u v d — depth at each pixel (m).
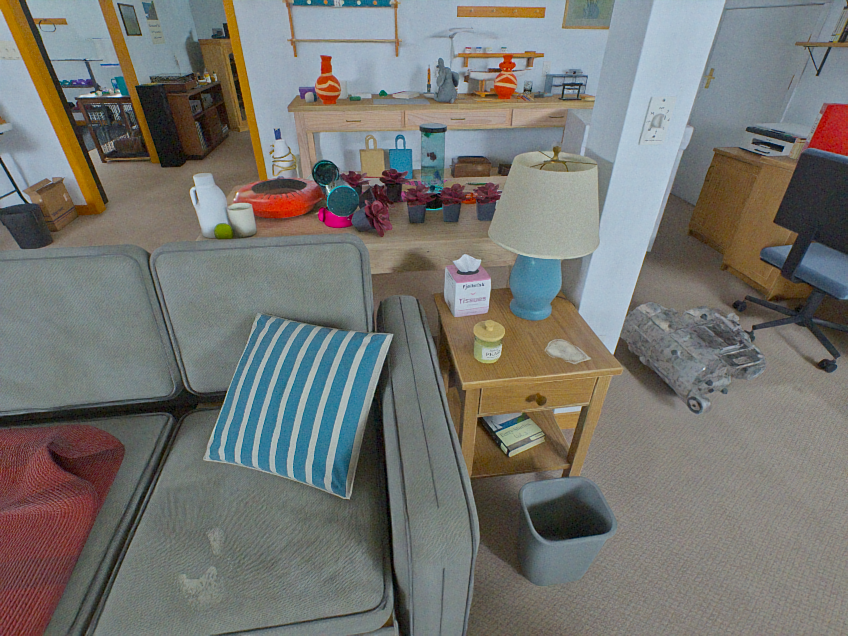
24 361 1.170
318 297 1.209
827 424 1.779
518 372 1.127
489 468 1.380
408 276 2.819
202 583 0.845
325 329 1.115
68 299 1.120
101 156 5.060
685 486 1.533
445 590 0.817
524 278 1.255
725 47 3.520
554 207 1.066
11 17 2.938
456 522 0.772
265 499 0.998
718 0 0.990
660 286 2.730
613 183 1.203
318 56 3.326
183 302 1.155
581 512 1.293
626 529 1.400
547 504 1.288
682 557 1.326
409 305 1.361
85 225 3.507
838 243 1.820
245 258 1.151
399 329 1.251
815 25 2.827
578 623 1.177
